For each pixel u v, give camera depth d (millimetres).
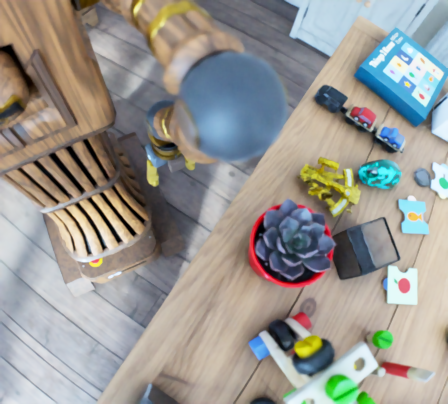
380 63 637
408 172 602
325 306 496
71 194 735
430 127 654
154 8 263
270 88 222
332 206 530
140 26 290
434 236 565
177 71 245
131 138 1221
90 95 454
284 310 487
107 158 710
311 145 589
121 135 1366
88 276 974
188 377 437
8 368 998
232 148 235
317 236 411
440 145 641
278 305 488
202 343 456
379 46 657
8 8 264
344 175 548
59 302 1113
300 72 1616
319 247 414
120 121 1387
